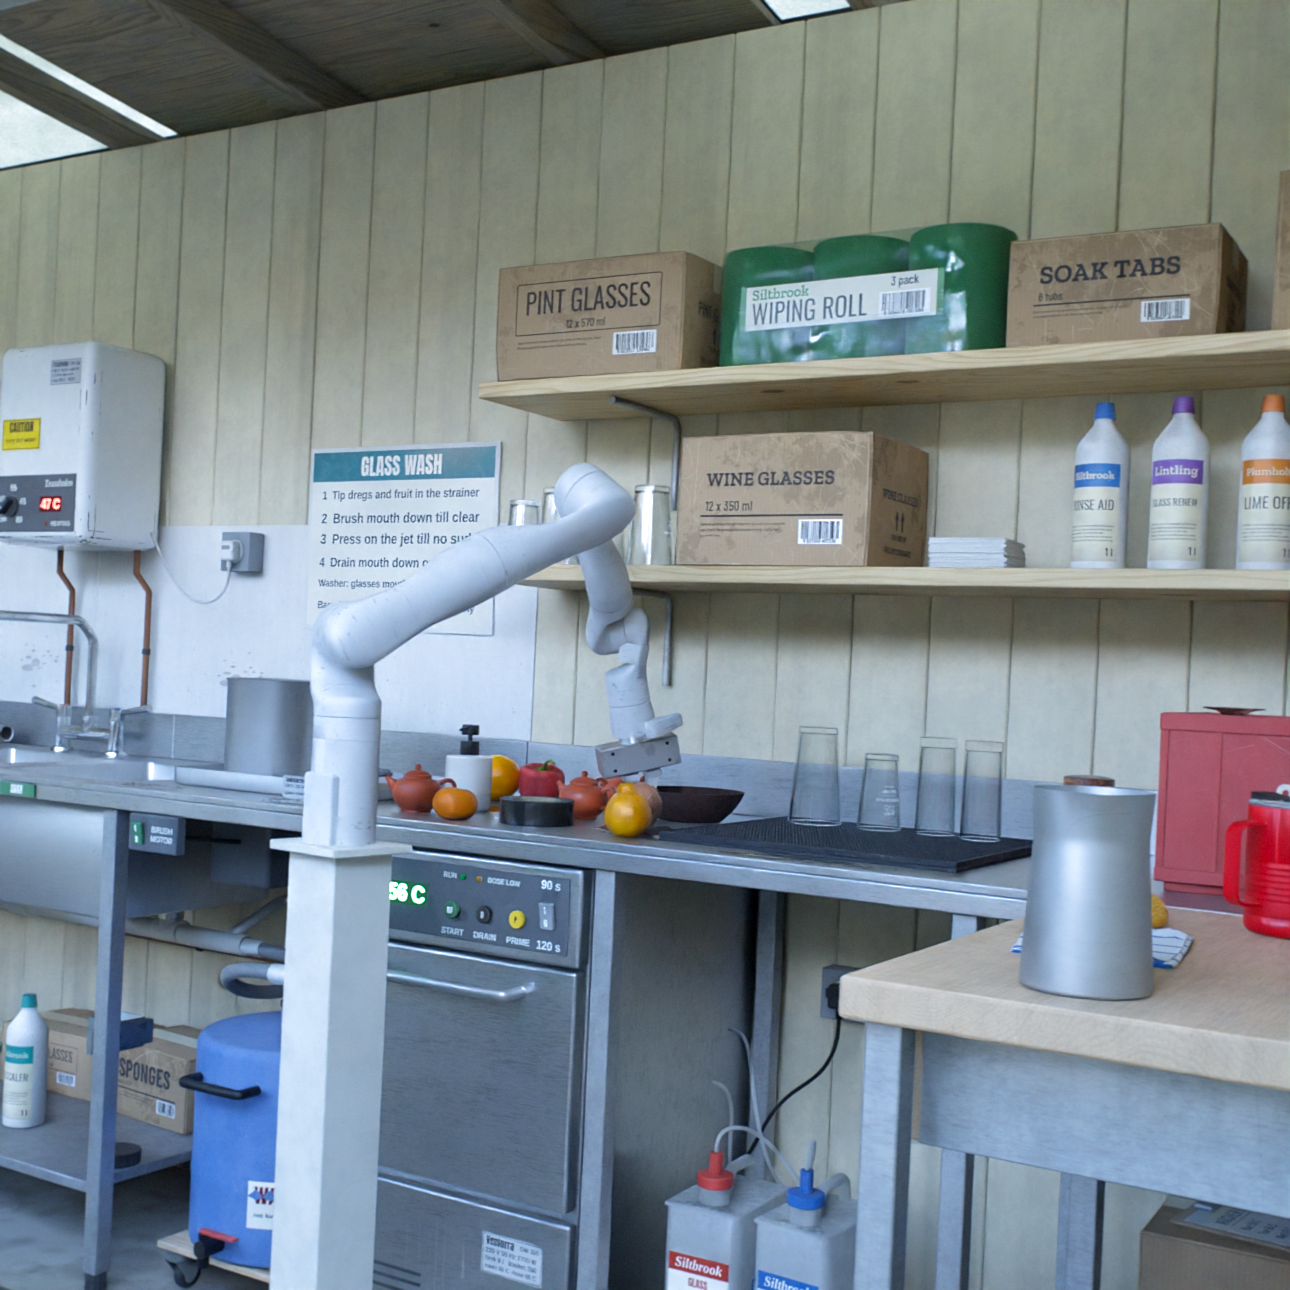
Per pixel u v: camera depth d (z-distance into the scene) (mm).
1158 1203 2501
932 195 2737
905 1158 1376
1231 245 2318
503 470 3193
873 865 2192
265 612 3515
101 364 3502
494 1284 2430
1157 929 1640
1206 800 2036
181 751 3622
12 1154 3050
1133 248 2307
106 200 3822
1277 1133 1275
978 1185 2652
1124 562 2418
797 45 2877
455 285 3268
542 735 3129
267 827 2679
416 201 3326
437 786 2636
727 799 2665
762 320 2643
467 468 3227
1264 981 1434
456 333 3263
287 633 3480
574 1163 2372
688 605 2966
